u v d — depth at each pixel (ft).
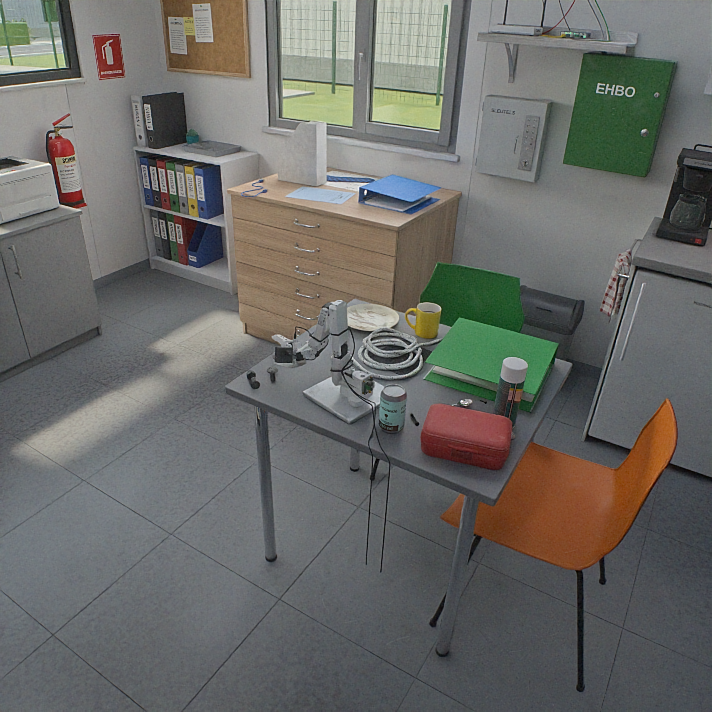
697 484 7.927
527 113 8.651
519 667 5.612
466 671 5.568
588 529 5.227
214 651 5.663
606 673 5.562
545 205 9.381
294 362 5.355
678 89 7.713
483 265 10.423
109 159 11.989
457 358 5.500
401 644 5.802
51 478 7.642
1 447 8.127
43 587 6.192
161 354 10.442
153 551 6.691
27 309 9.434
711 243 7.615
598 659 5.690
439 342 6.183
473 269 7.500
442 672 5.555
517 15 8.367
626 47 7.822
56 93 10.566
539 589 6.409
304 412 5.053
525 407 5.204
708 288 6.868
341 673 5.519
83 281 10.211
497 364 5.419
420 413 5.094
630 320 7.536
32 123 10.359
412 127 10.095
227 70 11.426
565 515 5.402
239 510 7.298
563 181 9.068
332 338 4.961
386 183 9.342
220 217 12.279
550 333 9.179
